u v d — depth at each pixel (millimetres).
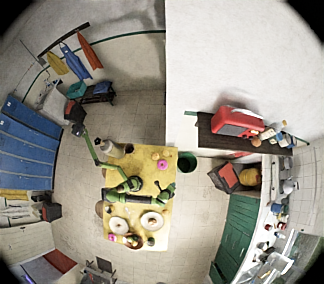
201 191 1702
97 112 2195
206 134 521
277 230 617
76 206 1705
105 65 1535
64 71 1363
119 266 1335
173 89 427
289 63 106
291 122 370
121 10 574
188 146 1265
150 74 1804
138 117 2089
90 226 1597
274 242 561
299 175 577
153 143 1946
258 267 470
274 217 692
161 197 508
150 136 1980
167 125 786
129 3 485
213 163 1803
